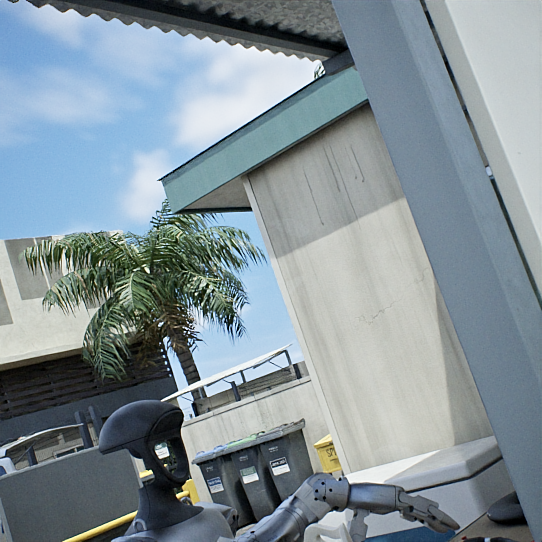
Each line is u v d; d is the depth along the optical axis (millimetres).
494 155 677
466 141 649
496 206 648
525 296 629
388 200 3814
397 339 3849
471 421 3664
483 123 680
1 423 19255
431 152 633
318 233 4059
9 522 5456
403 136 646
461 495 3037
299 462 10037
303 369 12642
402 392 3858
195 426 11703
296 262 4153
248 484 10413
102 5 2168
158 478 1329
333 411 4098
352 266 3960
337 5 671
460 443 3705
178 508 1354
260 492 10321
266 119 4061
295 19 2681
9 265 21041
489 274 614
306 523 1241
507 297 608
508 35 780
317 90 3872
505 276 615
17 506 5536
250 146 4135
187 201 4418
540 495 605
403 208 3772
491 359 619
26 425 19676
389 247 3832
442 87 651
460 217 623
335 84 3811
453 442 3725
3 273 20842
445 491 3074
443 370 3723
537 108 768
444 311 3695
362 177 3885
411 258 3770
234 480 10663
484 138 680
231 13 2530
